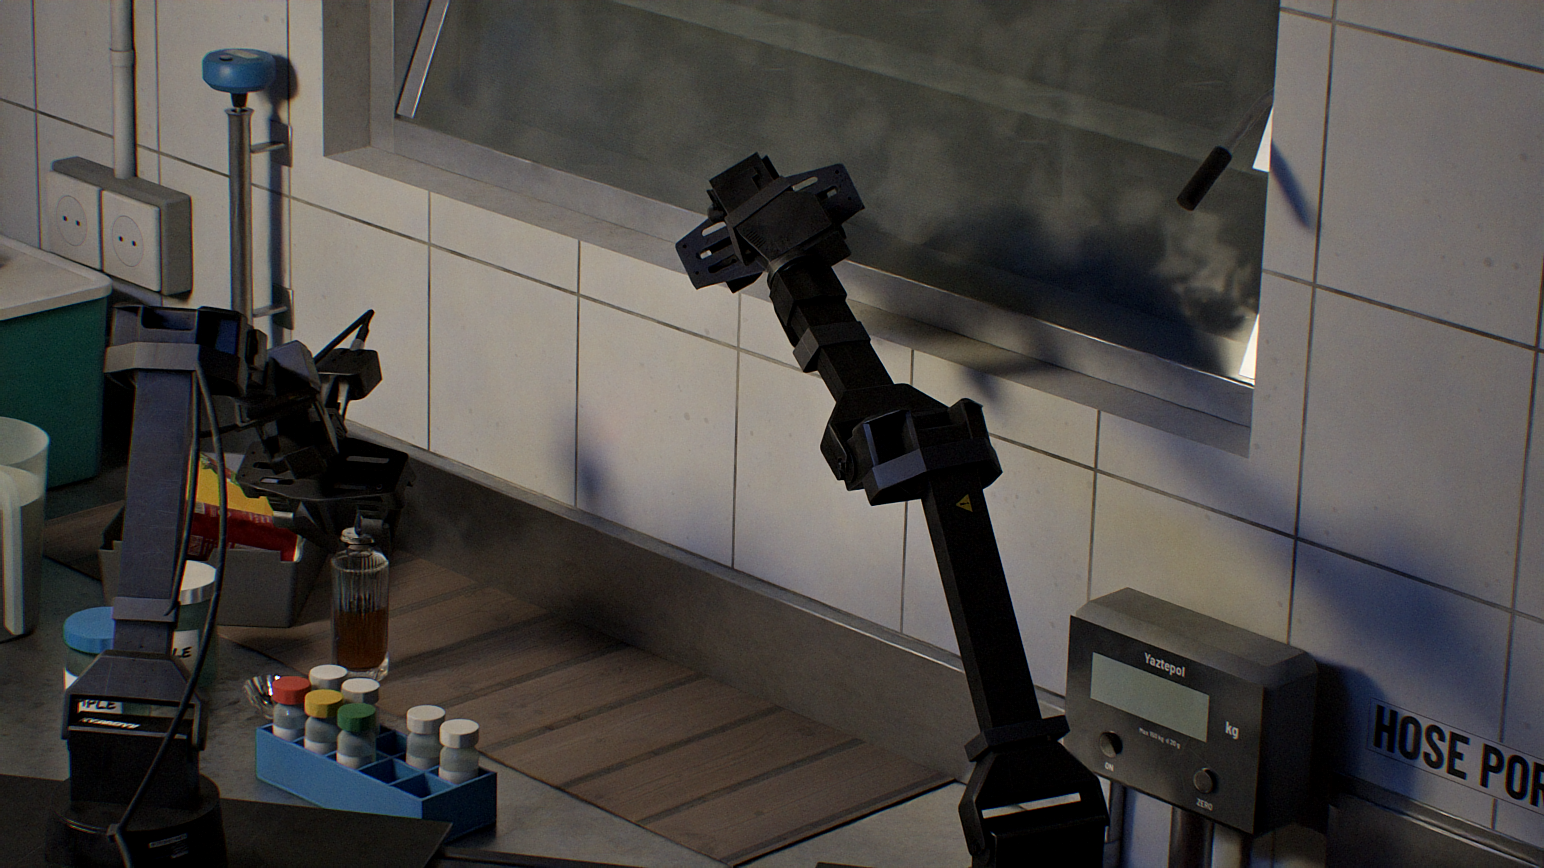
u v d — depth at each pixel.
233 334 3.185
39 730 3.604
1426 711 3.210
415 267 3.943
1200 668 3.236
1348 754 3.274
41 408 4.110
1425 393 3.145
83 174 4.225
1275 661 3.215
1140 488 3.366
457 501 3.946
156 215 4.142
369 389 3.635
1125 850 3.463
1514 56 3.023
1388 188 3.128
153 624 3.152
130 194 4.175
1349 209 3.158
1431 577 3.179
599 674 3.749
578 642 3.817
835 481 3.609
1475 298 3.094
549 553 3.868
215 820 3.162
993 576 3.080
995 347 3.521
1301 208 3.189
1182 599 3.360
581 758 3.576
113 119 4.192
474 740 3.419
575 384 3.820
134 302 3.177
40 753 3.559
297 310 4.083
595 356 3.792
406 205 3.933
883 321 3.578
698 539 3.748
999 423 3.459
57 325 4.093
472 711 3.663
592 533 3.820
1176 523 3.347
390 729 3.515
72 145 4.285
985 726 3.053
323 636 3.813
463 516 3.944
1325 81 3.147
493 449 3.921
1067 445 3.411
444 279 3.917
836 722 3.647
